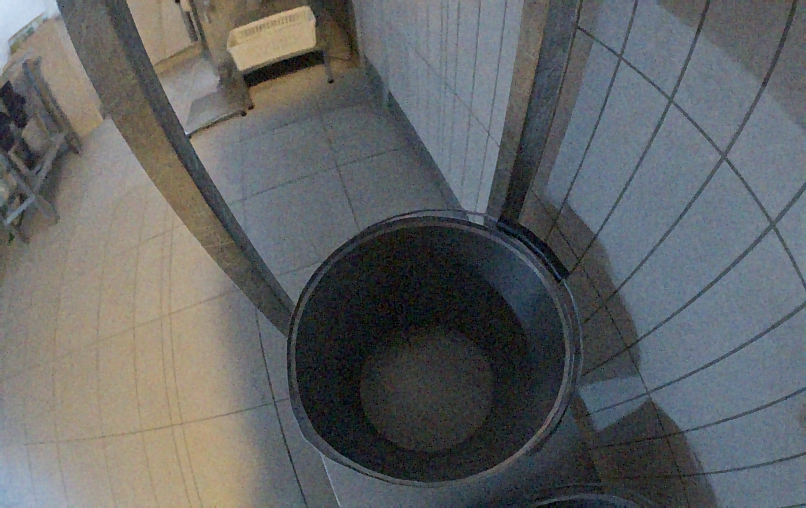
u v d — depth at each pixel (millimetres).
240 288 407
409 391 531
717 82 157
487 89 520
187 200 270
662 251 287
